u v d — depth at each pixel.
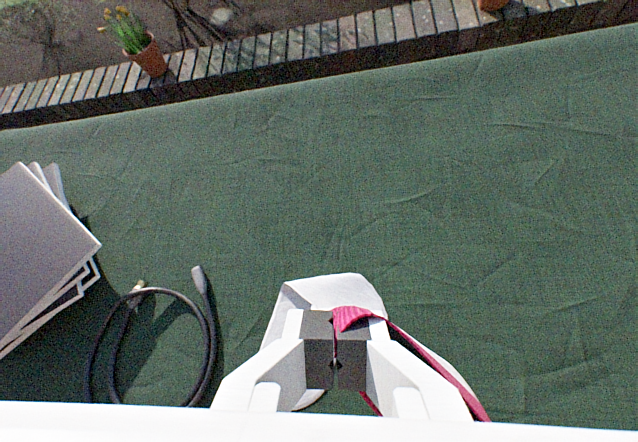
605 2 1.076
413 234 0.342
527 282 0.299
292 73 1.363
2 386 0.381
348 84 0.444
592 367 0.263
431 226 0.341
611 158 0.327
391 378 0.076
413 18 1.255
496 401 0.268
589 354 0.267
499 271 0.308
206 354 0.333
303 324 0.092
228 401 0.065
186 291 0.376
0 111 1.654
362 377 0.088
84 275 0.371
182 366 0.341
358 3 1.627
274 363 0.076
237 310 0.352
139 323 0.373
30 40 2.272
